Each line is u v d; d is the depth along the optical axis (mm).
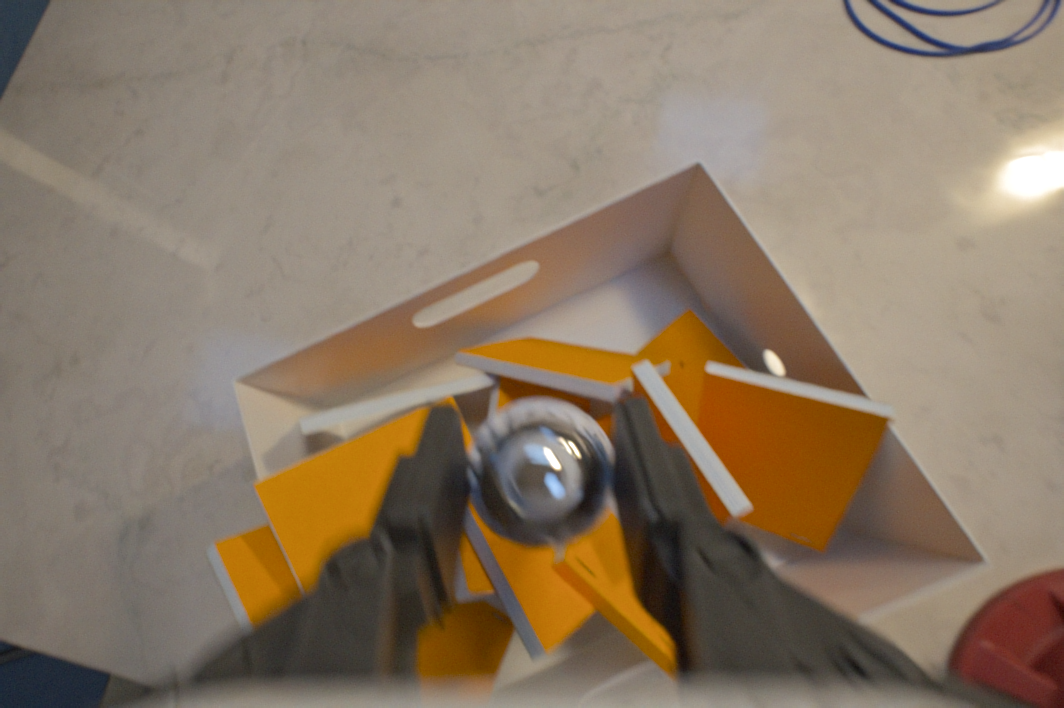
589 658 306
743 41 435
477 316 350
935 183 375
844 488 252
